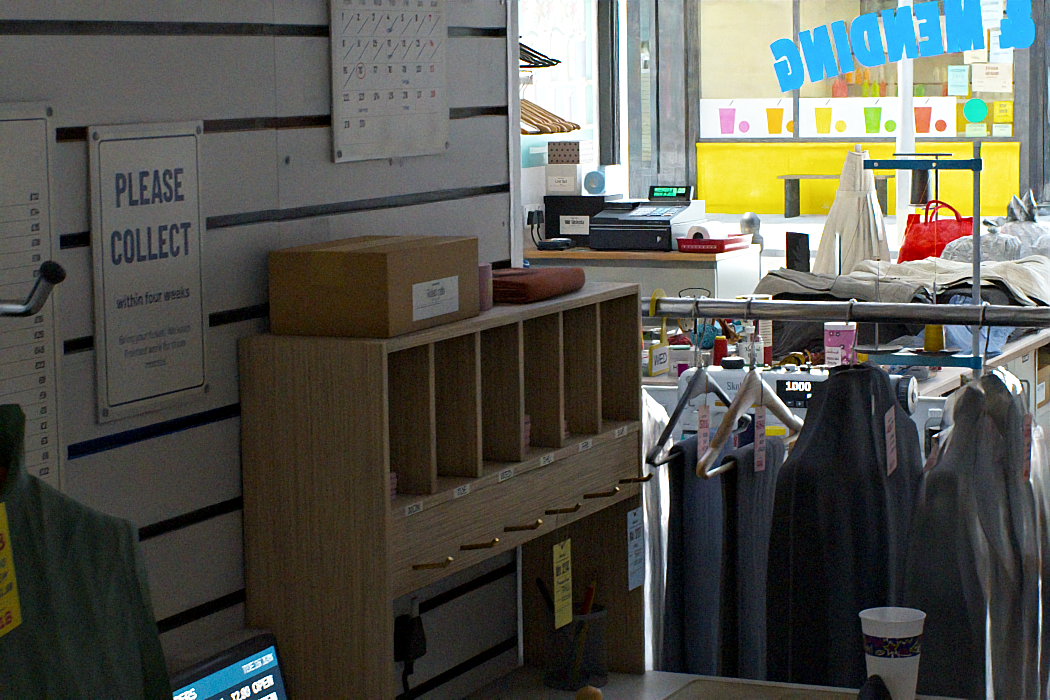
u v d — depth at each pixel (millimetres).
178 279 2556
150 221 2506
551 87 9728
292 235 2776
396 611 2950
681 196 9418
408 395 2723
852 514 3380
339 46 2850
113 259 2448
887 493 3492
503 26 3259
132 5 2474
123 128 2458
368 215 2936
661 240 9190
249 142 2686
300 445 2651
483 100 3211
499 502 2878
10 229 2295
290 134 2765
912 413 5648
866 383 3477
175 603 2579
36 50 2332
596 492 3139
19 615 1759
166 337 2539
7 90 2293
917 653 3060
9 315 1687
